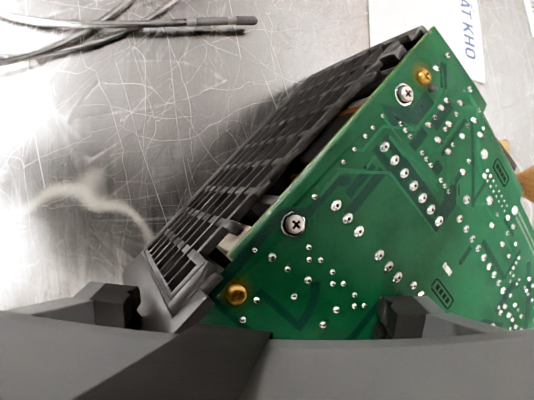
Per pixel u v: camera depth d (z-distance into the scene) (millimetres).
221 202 161
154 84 198
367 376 57
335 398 51
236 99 211
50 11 177
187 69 202
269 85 217
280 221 111
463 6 260
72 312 96
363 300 121
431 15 249
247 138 215
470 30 262
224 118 210
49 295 187
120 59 191
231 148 212
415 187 124
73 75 184
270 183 129
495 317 144
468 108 132
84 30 178
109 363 56
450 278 133
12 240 179
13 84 174
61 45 175
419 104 124
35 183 182
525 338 65
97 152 191
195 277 111
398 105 122
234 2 207
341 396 52
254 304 110
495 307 143
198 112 206
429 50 125
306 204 113
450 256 132
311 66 224
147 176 200
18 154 178
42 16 176
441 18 252
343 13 229
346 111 138
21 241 181
